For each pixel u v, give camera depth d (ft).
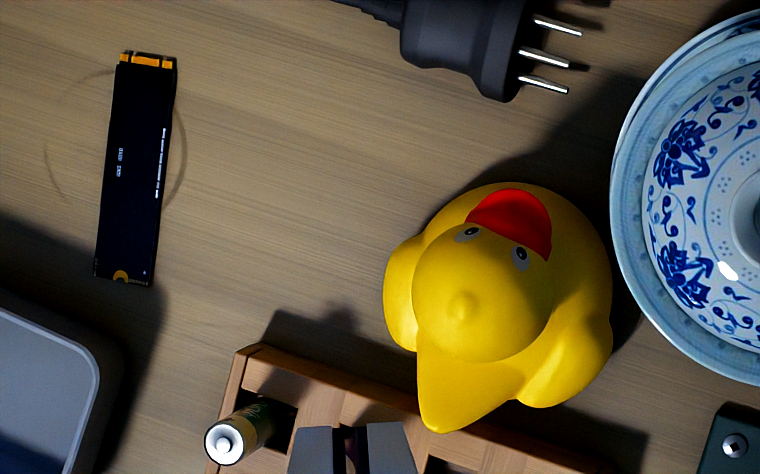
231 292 1.862
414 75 1.769
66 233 1.914
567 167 1.732
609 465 1.742
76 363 1.915
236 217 1.849
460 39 1.685
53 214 1.916
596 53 1.709
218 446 1.684
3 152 1.925
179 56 1.846
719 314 1.455
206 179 1.854
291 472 0.870
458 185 1.769
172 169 1.865
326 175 1.812
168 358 1.894
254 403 1.770
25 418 1.944
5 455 1.956
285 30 1.806
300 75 1.807
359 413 1.756
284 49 1.809
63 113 1.897
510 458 1.713
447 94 1.761
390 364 1.816
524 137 1.742
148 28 1.853
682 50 1.603
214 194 1.854
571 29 1.667
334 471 0.874
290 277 1.838
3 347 1.941
